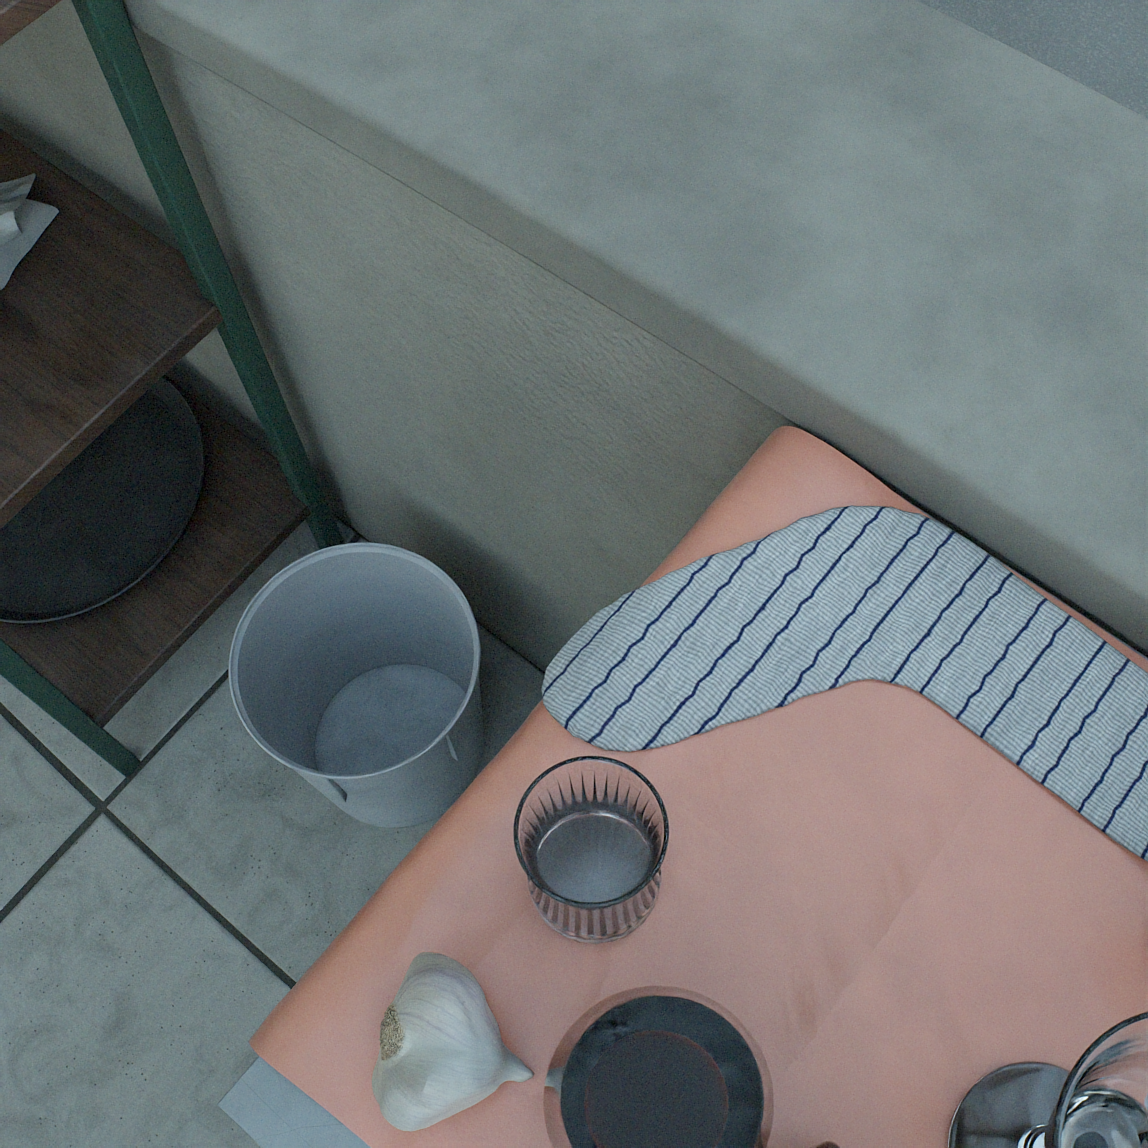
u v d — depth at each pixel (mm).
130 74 817
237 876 1328
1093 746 556
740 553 599
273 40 723
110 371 1020
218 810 1362
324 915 1308
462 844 546
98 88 980
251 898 1317
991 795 551
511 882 540
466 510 1170
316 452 1364
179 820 1357
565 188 661
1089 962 517
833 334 614
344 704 1410
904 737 565
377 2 735
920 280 628
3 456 986
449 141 679
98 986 1277
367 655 1395
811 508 614
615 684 572
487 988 520
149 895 1320
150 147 874
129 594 1327
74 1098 1225
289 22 730
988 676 573
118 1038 1252
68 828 1356
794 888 535
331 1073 504
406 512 1307
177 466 1393
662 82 696
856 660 579
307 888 1321
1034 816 547
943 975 517
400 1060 466
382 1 735
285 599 1217
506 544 1167
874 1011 511
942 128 676
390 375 1035
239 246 1041
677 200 655
